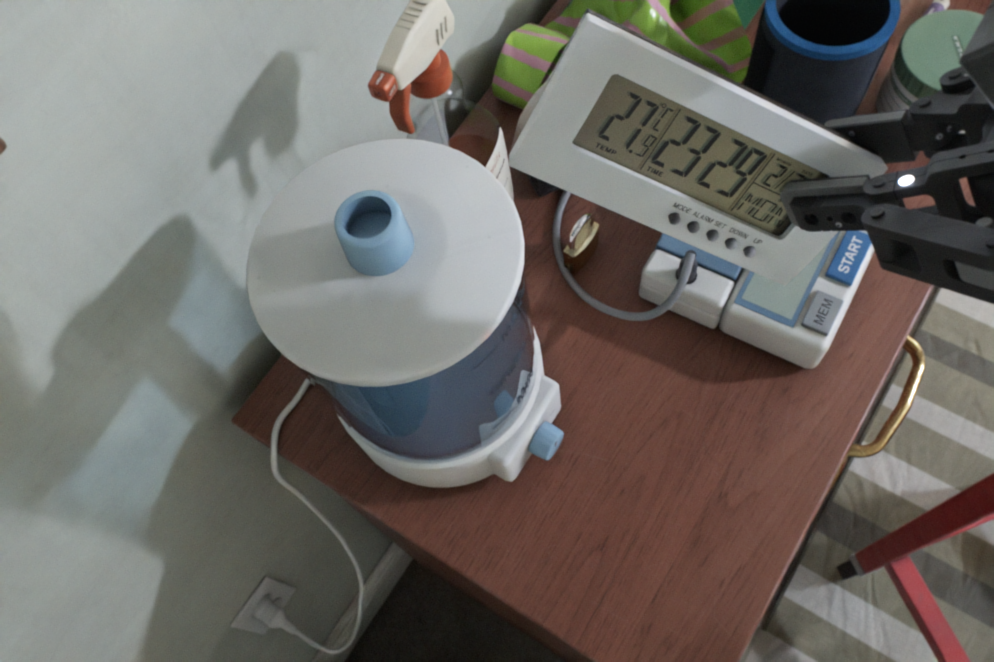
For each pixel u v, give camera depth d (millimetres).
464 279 491
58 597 705
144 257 599
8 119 459
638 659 643
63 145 497
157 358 665
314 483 1040
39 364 563
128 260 587
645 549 675
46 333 555
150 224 588
